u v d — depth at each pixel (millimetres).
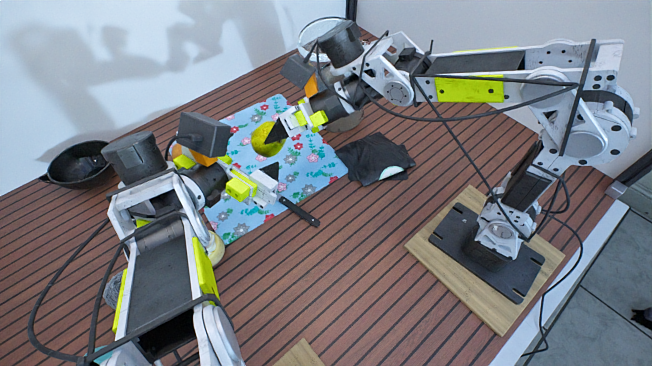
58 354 238
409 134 920
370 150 868
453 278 679
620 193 779
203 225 393
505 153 880
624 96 383
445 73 443
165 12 797
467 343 621
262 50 1059
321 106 564
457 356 609
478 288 668
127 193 390
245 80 1054
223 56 978
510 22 814
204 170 486
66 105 781
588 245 734
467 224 738
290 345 620
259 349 617
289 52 1137
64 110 785
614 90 380
